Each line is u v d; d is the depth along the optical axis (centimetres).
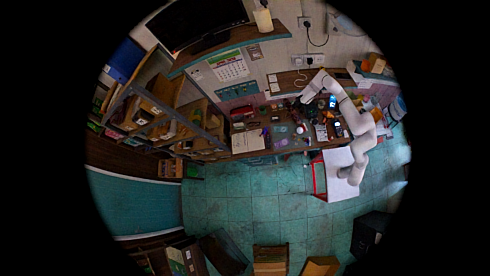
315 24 44.9
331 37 50.9
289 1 33.0
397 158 116.5
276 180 181.5
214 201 198.3
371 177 133.7
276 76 88.4
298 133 113.8
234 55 72.8
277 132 121.9
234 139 132.0
